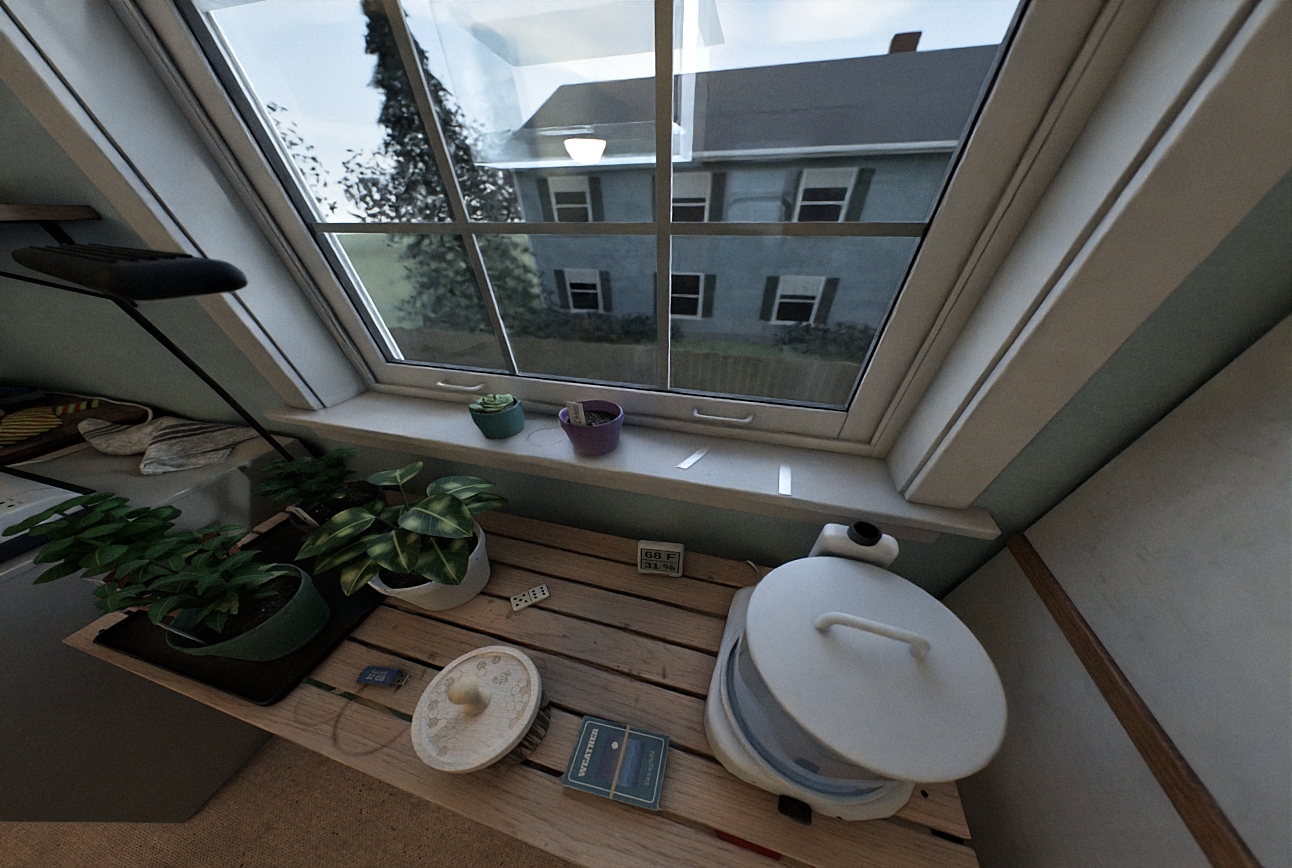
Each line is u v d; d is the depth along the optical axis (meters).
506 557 0.575
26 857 0.647
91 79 0.382
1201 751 0.237
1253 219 0.229
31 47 0.352
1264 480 0.235
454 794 0.340
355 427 0.598
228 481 0.642
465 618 0.488
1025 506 0.415
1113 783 0.281
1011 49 0.264
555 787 0.344
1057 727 0.332
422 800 0.707
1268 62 0.183
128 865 0.638
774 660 0.249
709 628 0.475
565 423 0.479
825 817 0.326
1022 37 0.258
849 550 0.326
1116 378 0.307
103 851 0.653
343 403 0.673
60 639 0.507
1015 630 0.398
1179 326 0.273
